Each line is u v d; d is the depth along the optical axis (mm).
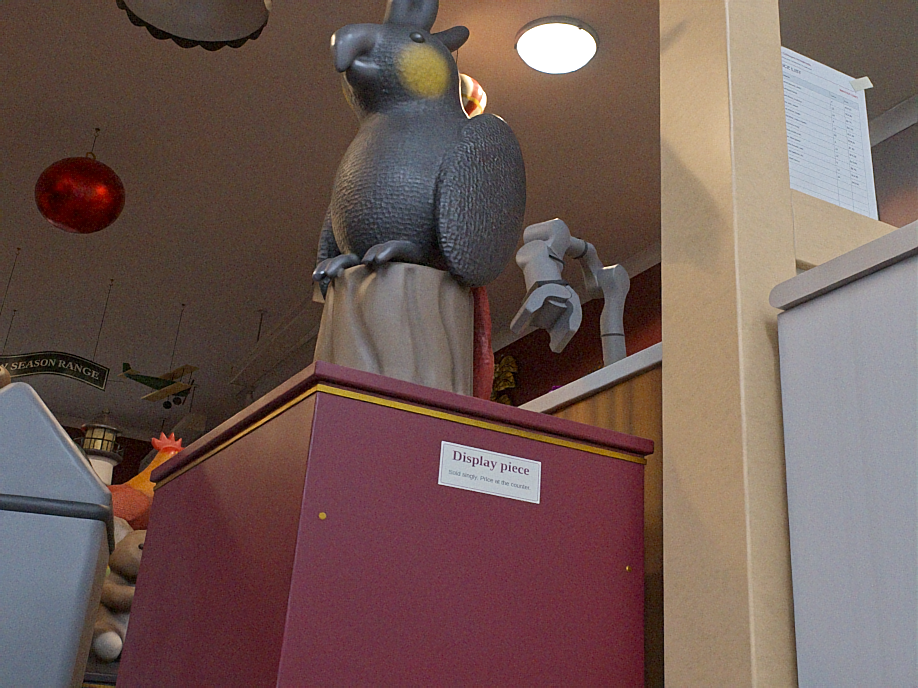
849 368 1106
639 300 4986
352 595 1051
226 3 3179
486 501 1162
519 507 1180
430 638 1076
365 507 1090
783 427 1191
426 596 1090
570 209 4656
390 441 1130
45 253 5335
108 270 5476
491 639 1109
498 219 1532
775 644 1080
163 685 1258
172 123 4210
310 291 4880
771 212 1309
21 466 1879
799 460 1130
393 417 1142
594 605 1184
